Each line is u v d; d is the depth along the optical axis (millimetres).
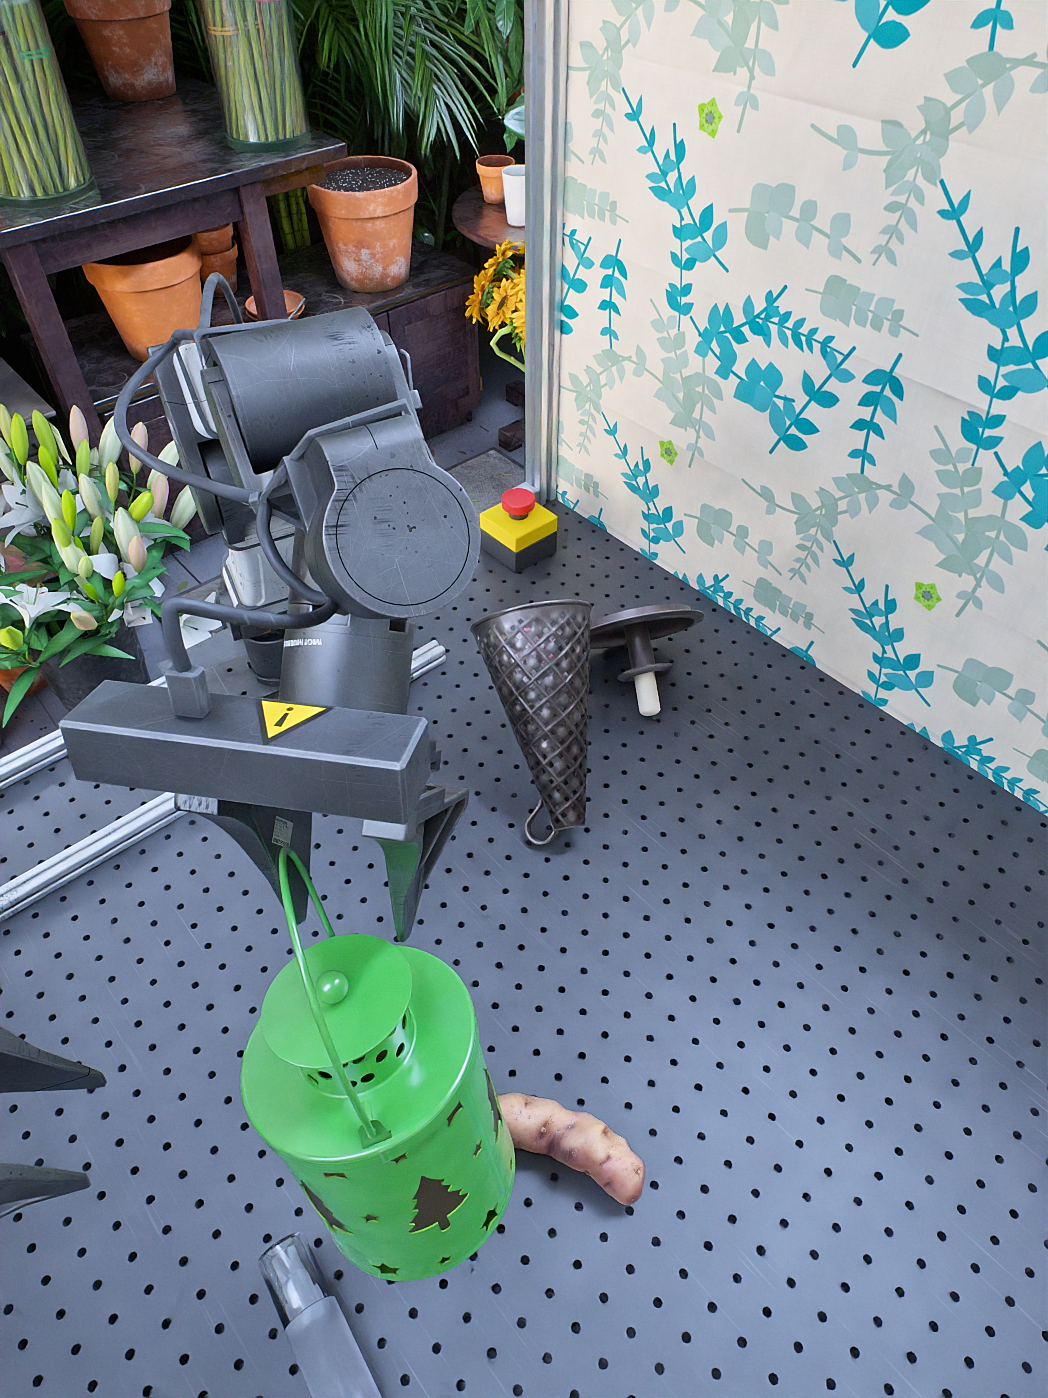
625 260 943
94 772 326
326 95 2642
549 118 899
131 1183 664
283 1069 446
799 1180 662
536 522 1111
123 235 1936
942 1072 714
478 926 803
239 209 2064
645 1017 746
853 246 751
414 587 330
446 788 450
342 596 337
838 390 826
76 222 1842
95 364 2262
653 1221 645
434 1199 450
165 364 567
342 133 2800
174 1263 630
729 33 744
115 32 2219
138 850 859
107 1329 604
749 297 850
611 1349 595
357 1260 485
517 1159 673
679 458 1022
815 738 946
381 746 307
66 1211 652
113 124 2219
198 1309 611
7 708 1627
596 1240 637
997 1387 580
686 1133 685
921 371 758
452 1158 444
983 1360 589
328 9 2326
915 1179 662
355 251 2433
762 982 765
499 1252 633
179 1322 607
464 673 1014
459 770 921
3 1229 645
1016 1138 689
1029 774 870
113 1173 669
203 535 2587
